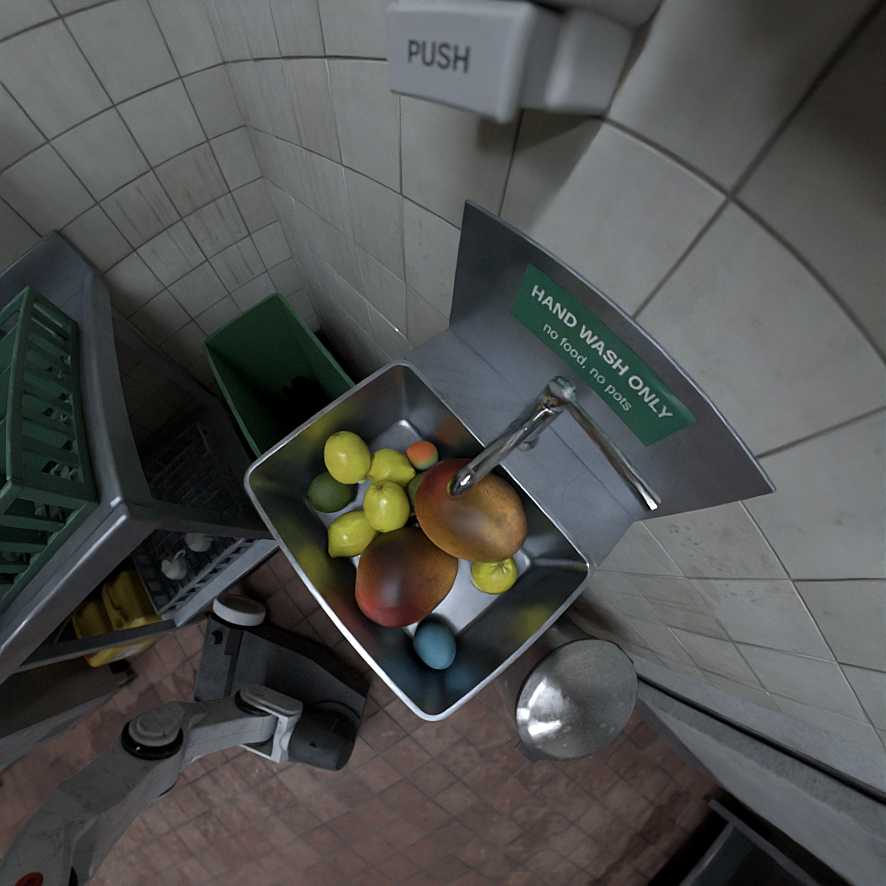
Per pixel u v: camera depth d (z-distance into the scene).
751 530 0.198
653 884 0.539
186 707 0.478
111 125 0.265
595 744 0.429
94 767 0.222
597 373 0.261
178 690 0.831
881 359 0.070
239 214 0.641
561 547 0.359
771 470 0.159
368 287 0.569
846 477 0.107
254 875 0.535
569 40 0.063
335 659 0.923
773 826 0.470
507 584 0.369
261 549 0.879
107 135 0.273
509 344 0.343
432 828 0.715
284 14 0.163
